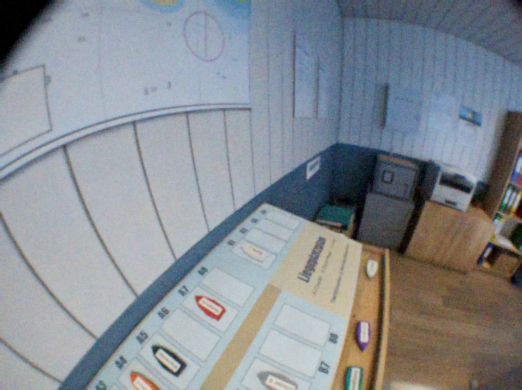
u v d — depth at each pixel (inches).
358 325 16.27
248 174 22.97
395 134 64.93
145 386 8.35
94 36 2.78
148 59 6.64
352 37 46.69
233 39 11.68
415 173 58.32
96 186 7.39
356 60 52.73
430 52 37.34
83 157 6.05
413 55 41.61
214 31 9.50
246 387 10.82
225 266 18.46
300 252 22.19
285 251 21.81
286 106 26.78
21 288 3.33
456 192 51.44
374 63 50.73
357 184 85.19
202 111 13.19
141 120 8.70
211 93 12.85
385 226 74.16
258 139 22.65
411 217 73.53
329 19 31.76
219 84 13.15
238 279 17.67
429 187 60.17
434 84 44.96
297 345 14.02
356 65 54.12
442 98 46.47
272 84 21.11
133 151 9.07
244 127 19.27
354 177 83.91
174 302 14.26
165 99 9.37
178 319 13.29
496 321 42.64
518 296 48.26
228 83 14.04
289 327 15.11
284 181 33.65
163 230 13.43
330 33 35.75
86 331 7.47
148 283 12.72
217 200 18.89
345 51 51.81
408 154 67.06
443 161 60.88
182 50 8.33
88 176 6.72
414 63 43.59
